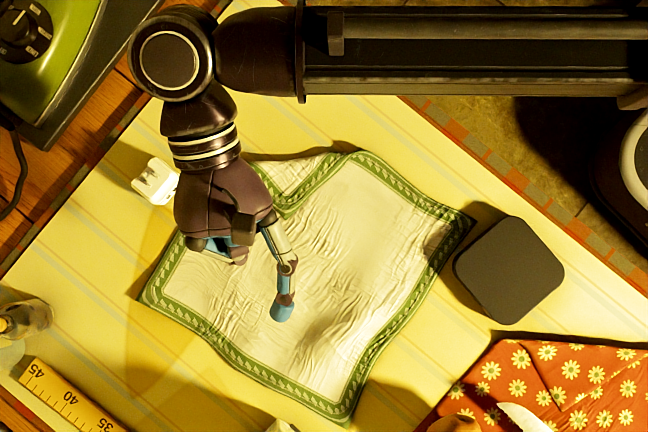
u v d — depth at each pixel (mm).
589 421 806
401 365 813
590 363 805
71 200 826
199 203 606
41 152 839
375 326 809
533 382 809
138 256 823
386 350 814
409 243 817
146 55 553
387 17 558
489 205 819
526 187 821
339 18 511
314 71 556
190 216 609
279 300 669
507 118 1634
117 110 840
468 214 819
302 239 819
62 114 822
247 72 559
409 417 811
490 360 810
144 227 824
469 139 824
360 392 809
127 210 825
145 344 819
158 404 816
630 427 805
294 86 569
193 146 590
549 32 510
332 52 545
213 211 602
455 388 810
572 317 812
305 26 557
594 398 807
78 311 821
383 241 817
